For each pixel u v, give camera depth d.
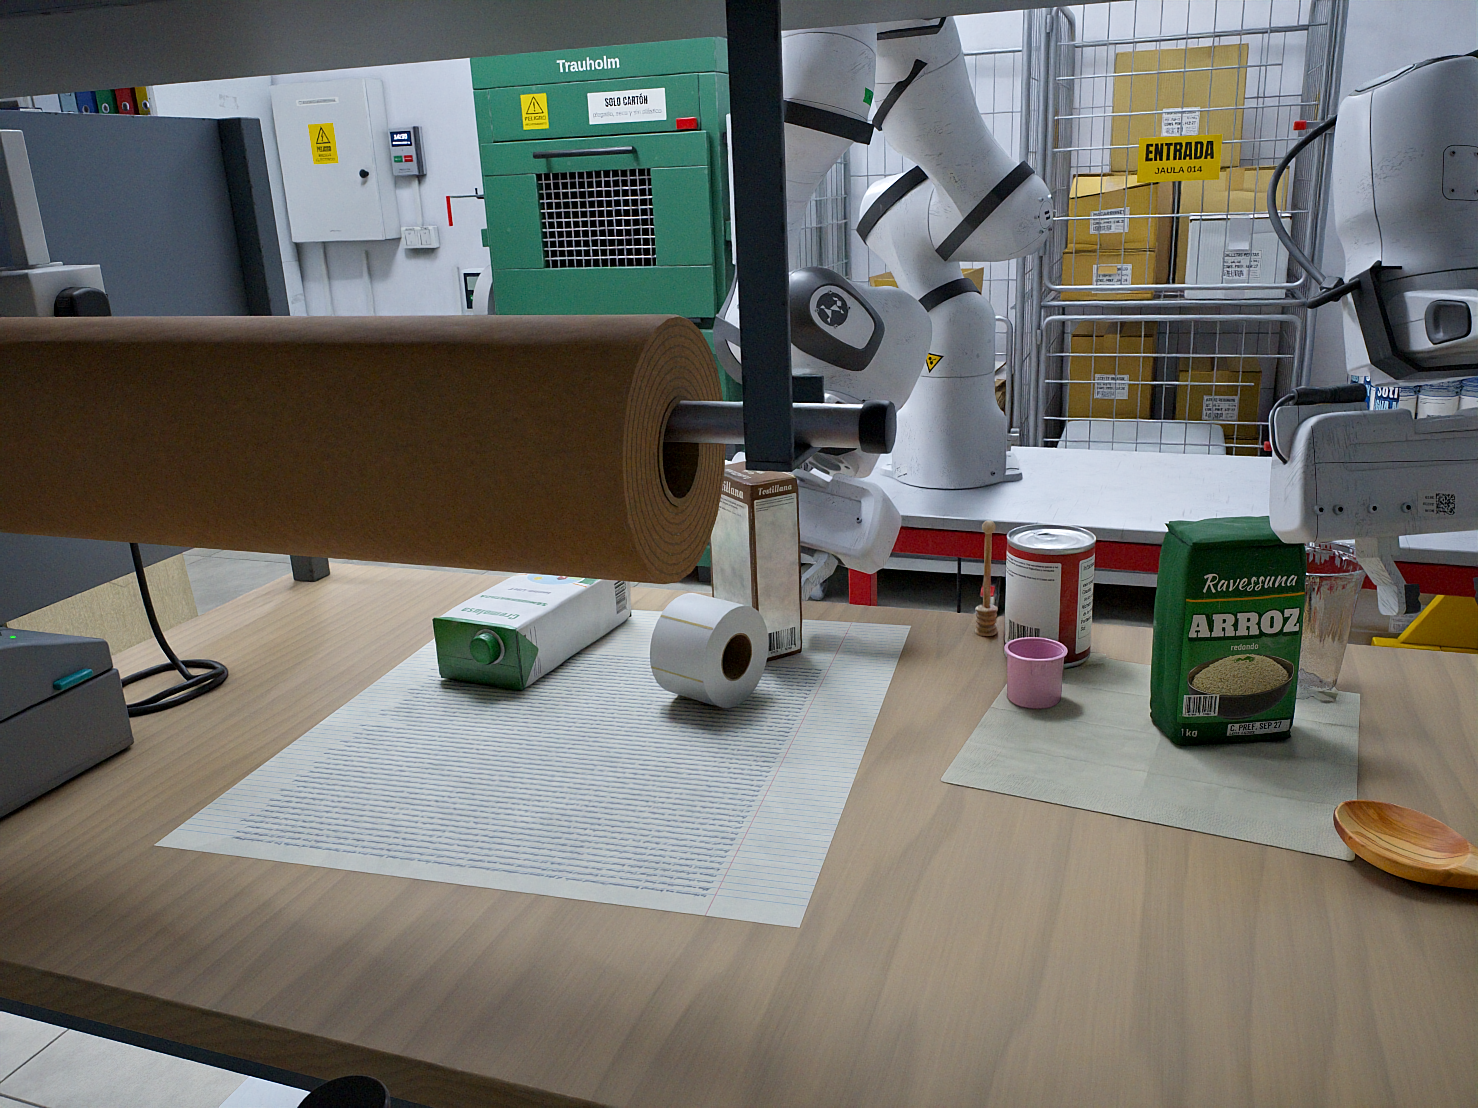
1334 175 0.720
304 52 0.688
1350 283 0.687
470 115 4.566
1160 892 0.712
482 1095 0.591
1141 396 3.664
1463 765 0.842
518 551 0.605
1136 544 1.321
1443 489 0.688
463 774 0.893
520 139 3.802
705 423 0.602
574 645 1.099
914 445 1.531
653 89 3.607
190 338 0.664
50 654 0.882
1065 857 0.752
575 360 0.574
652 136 3.618
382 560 0.665
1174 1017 0.608
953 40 1.320
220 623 1.235
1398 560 1.223
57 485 0.684
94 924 0.728
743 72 0.517
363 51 0.696
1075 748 0.890
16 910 0.746
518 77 3.741
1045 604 1.011
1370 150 0.687
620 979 0.656
